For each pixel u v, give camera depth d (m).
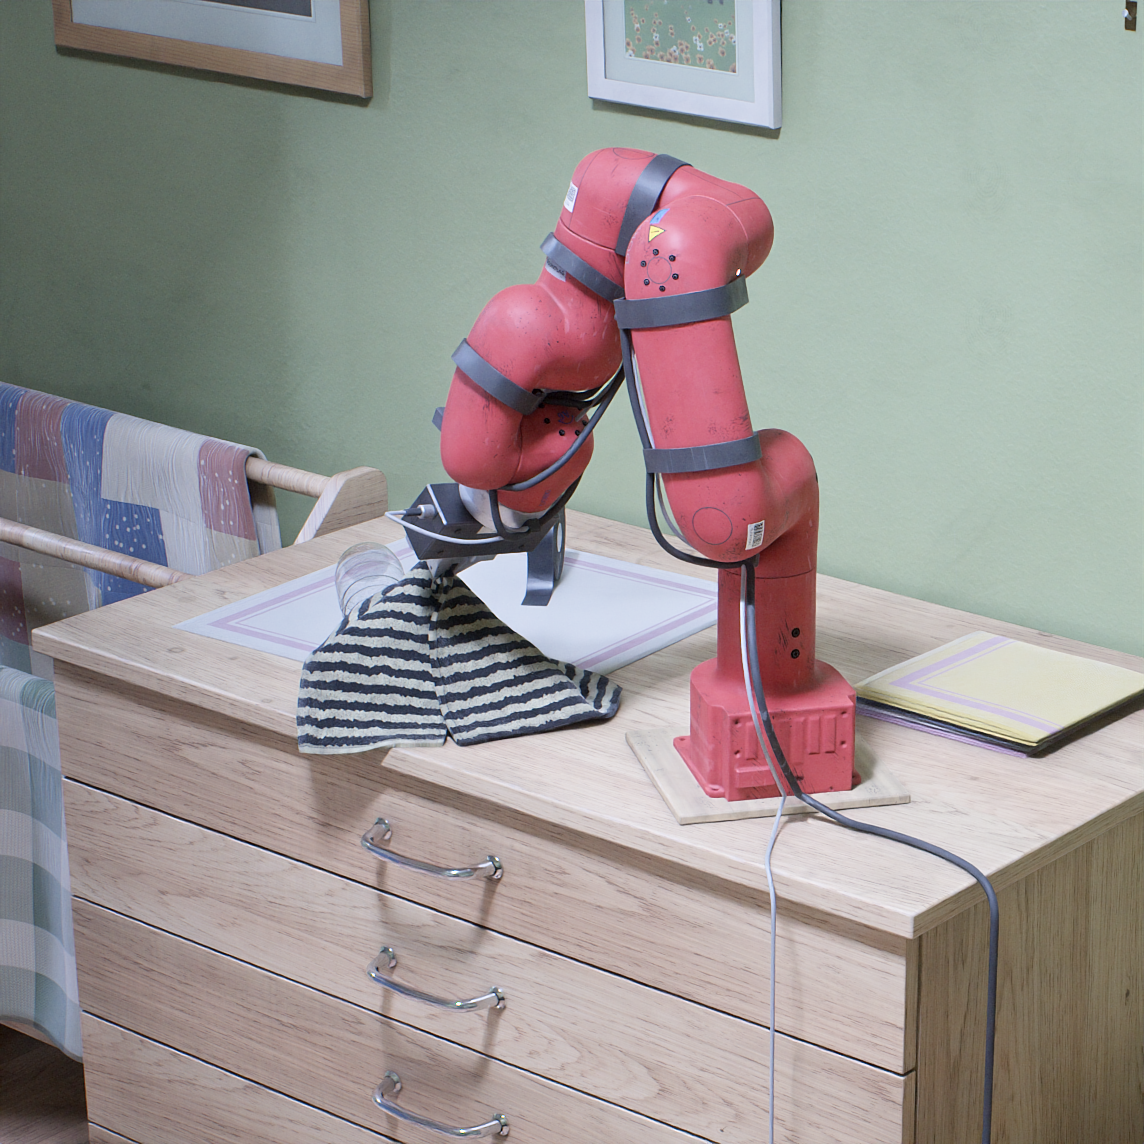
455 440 2.582
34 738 3.404
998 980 2.596
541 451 2.601
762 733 2.598
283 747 2.811
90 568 3.598
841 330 3.108
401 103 3.347
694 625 3.026
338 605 3.039
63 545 3.467
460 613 2.766
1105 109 2.873
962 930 2.532
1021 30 2.898
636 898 2.619
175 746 2.895
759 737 2.525
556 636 2.983
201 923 2.946
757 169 3.110
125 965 3.029
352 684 2.732
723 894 2.563
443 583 2.736
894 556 3.151
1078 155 2.902
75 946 3.065
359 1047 2.869
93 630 2.952
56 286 3.737
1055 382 2.986
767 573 2.593
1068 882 2.654
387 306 3.441
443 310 3.397
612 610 3.057
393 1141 2.881
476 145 3.305
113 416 3.532
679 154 3.159
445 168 3.338
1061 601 3.054
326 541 3.219
